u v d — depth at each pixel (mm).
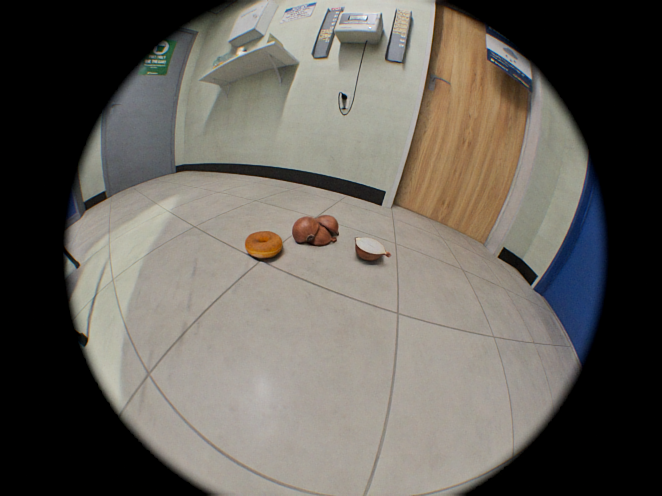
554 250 367
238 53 351
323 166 928
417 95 527
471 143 642
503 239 721
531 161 385
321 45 428
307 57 513
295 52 490
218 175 1052
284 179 1045
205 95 740
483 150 625
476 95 425
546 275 418
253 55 375
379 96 601
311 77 608
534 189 449
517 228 635
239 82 663
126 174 525
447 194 888
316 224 387
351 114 707
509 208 664
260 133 900
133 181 654
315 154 899
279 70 592
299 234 374
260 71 591
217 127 932
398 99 579
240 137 949
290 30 348
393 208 976
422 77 445
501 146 537
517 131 397
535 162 360
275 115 805
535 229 551
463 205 876
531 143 335
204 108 829
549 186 353
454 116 595
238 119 863
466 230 947
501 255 771
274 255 317
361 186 922
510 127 417
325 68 555
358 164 861
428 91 564
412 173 910
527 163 428
